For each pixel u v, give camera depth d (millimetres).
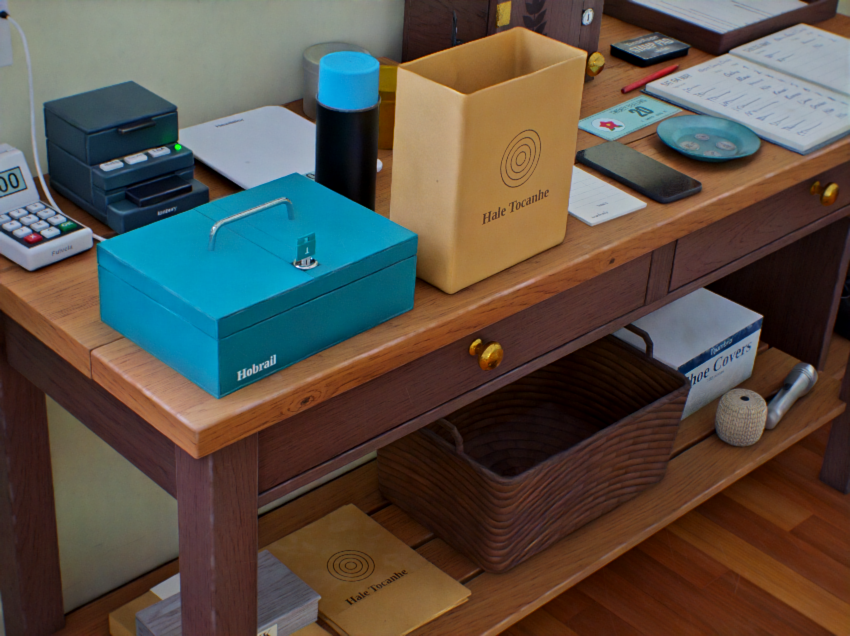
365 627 1952
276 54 1913
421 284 1550
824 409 2469
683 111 1989
